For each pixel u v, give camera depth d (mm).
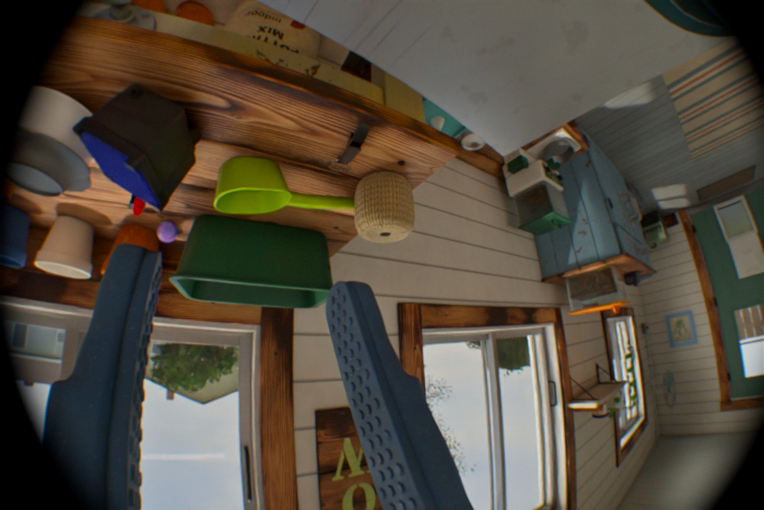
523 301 1236
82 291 404
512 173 1227
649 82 1023
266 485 495
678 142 1406
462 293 1025
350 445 629
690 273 2262
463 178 1249
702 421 1864
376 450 64
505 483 941
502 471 951
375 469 63
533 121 233
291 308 660
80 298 399
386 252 891
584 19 136
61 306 381
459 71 185
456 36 158
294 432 586
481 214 1242
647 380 2221
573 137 1098
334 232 512
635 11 123
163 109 179
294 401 611
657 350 2441
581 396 1284
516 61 174
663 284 2502
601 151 1435
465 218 1167
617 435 1483
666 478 1435
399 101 335
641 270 1325
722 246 1999
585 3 126
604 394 1211
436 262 998
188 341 563
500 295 1150
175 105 185
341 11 138
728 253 1939
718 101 1018
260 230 438
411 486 54
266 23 520
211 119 233
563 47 159
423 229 1010
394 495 57
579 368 1393
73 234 343
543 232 1245
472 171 1311
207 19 566
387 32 155
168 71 174
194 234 382
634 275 1309
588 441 1276
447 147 308
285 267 436
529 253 1389
